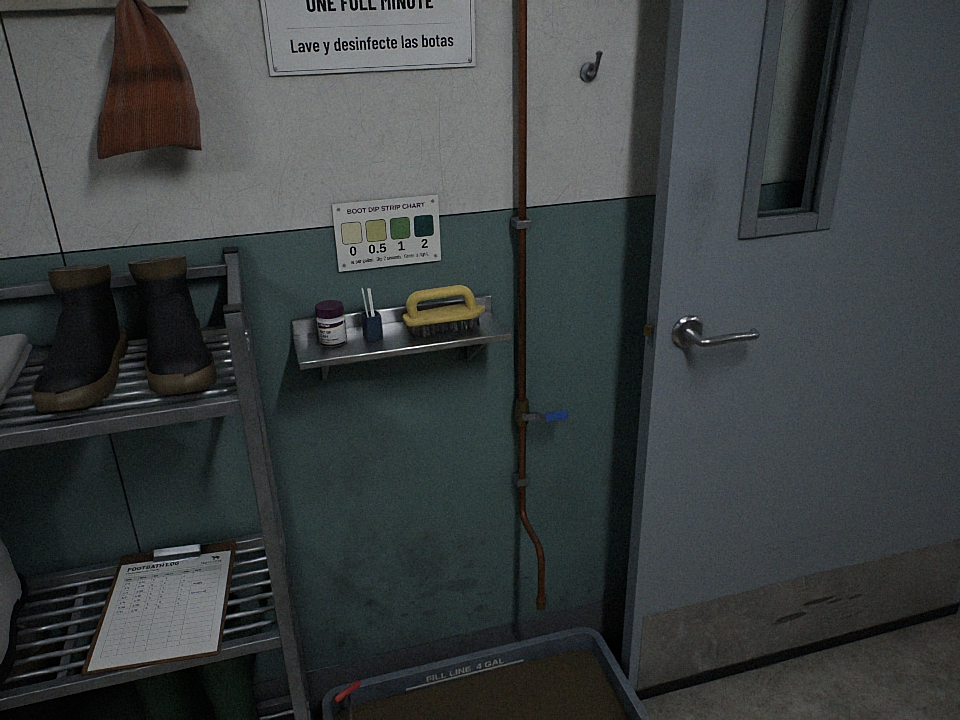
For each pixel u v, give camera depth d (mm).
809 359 1665
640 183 1606
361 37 1336
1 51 1202
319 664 1881
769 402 1682
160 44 1191
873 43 1402
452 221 1523
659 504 1711
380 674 1947
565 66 1463
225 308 1138
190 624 1427
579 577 2012
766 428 1710
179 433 1539
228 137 1345
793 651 2060
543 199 1559
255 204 1403
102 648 1379
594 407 1805
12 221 1302
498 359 1679
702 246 1472
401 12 1338
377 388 1624
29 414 1439
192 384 1183
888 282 1641
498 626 1998
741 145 1409
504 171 1512
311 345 1468
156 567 1570
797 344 1638
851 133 1465
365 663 1918
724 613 1921
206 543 1643
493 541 1881
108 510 1561
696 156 1392
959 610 2221
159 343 1223
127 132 1217
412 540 1810
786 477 1791
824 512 1878
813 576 1962
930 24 1419
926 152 1533
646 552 1760
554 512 1899
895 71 1438
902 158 1522
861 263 1599
